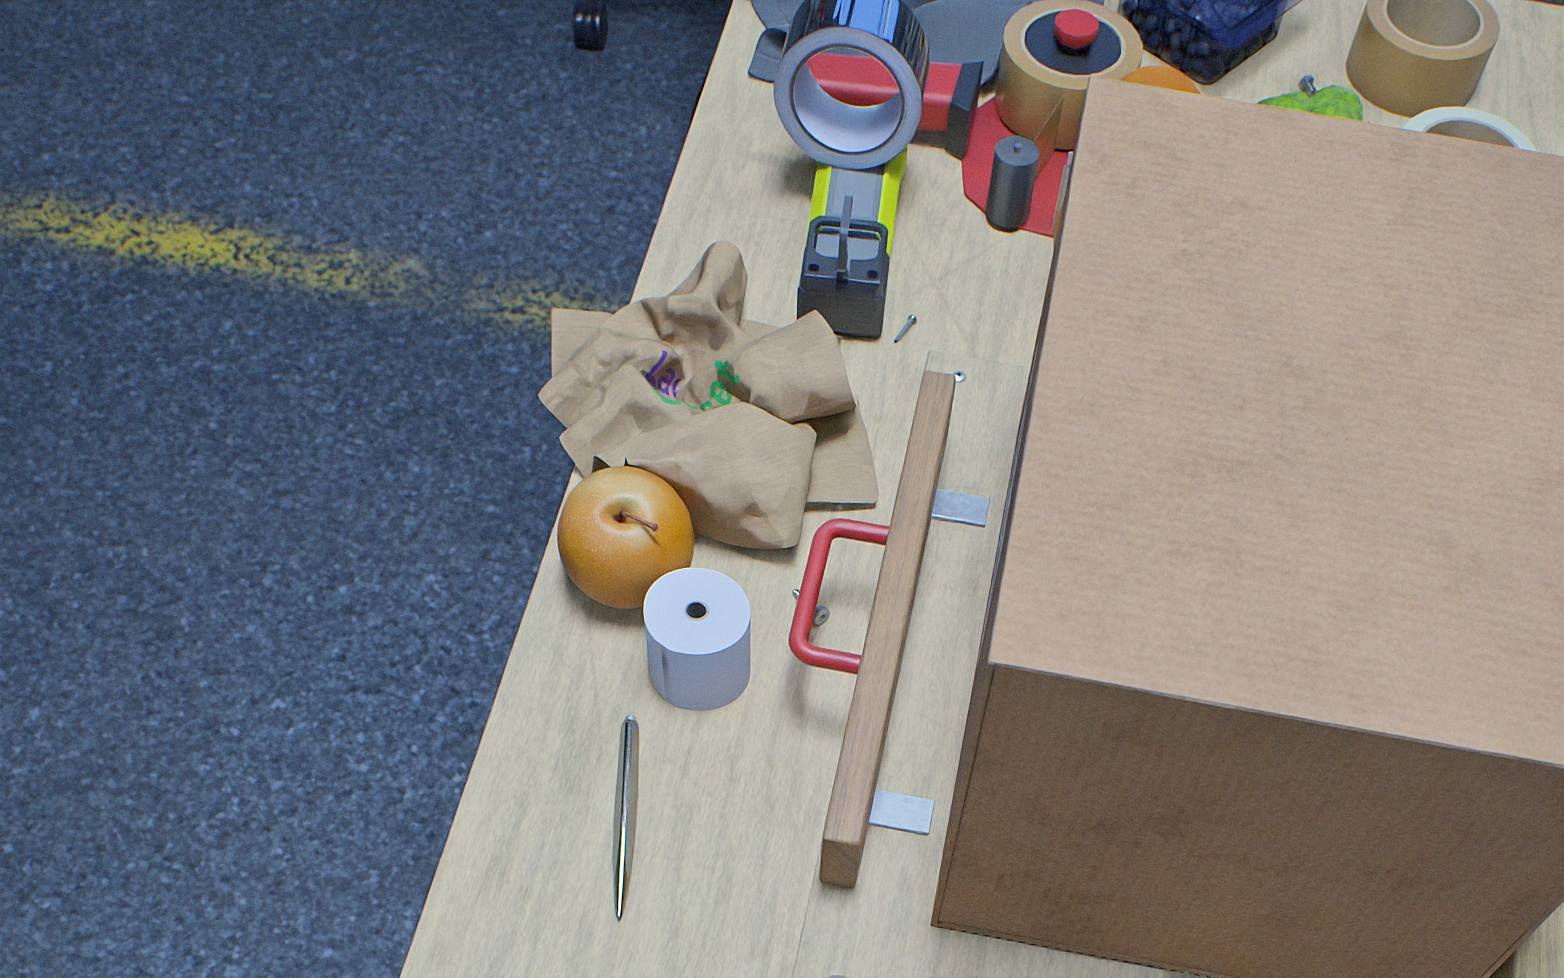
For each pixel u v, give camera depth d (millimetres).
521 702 966
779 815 941
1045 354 749
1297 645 682
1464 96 1252
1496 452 738
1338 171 819
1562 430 747
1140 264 780
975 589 1001
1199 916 829
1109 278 774
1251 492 719
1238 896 803
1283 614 689
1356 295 779
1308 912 805
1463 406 750
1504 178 824
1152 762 713
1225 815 740
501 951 892
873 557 1031
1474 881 753
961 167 1201
